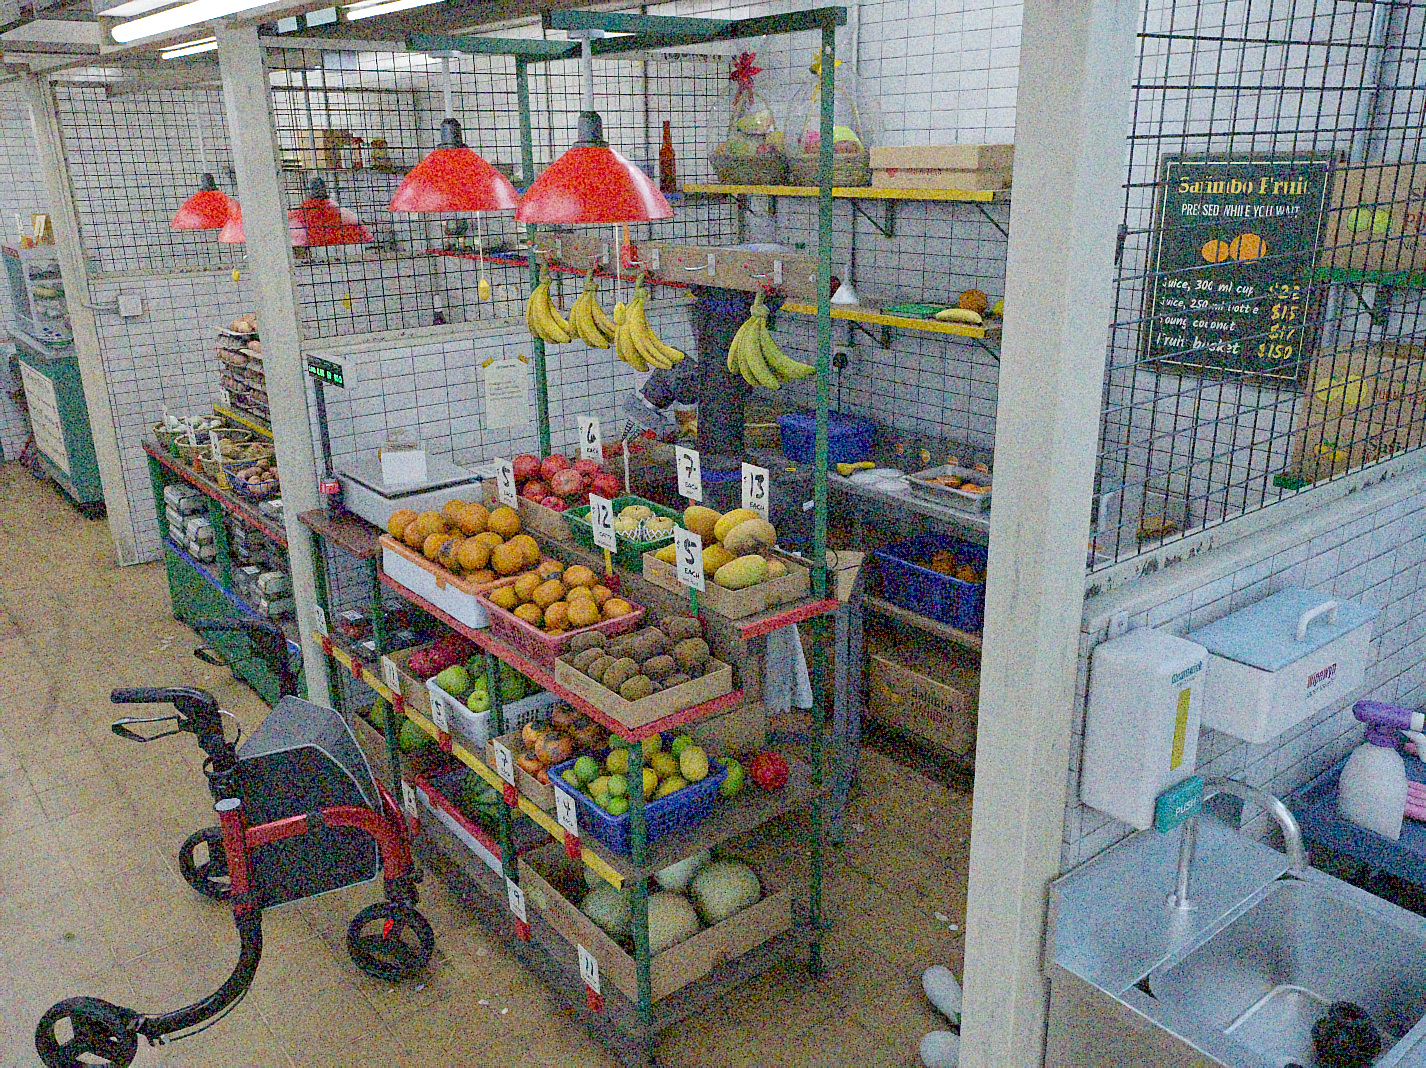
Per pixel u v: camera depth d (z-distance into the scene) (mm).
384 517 3064
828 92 2117
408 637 3271
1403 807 1670
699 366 2918
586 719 2733
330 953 2826
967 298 3205
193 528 4410
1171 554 1513
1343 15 2504
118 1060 2426
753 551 2422
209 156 7693
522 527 2922
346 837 2556
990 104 3226
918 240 3521
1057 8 1145
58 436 6168
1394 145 2478
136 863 3202
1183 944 1486
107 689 4236
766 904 2603
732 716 2625
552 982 2658
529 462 3021
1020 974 1471
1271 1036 1537
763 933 2620
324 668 3507
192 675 4332
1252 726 1430
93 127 7258
